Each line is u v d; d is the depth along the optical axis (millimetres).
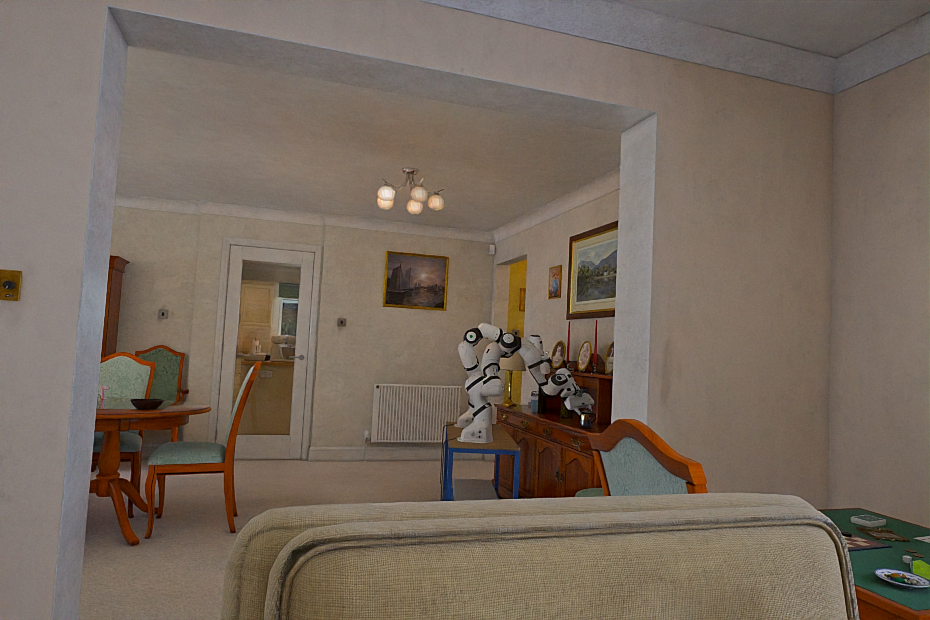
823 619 595
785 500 701
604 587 531
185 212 5948
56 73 1739
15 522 1663
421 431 6305
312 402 6136
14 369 1677
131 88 3212
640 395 2334
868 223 2445
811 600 593
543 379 3858
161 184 5260
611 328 4272
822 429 2544
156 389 5642
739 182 2466
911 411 2231
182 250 5931
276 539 518
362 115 3428
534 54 2207
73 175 1741
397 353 6356
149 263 5837
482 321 6660
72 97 1749
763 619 565
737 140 2472
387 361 6320
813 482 2518
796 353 2519
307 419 6099
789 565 593
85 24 1767
